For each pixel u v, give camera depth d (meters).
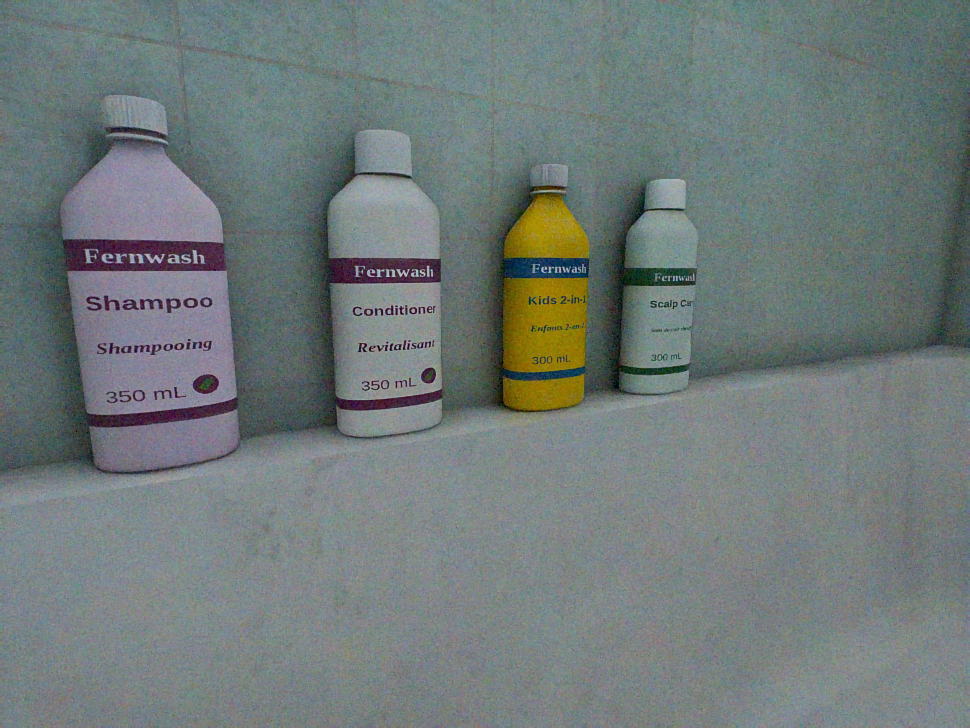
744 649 0.539
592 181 0.473
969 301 0.788
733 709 0.523
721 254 0.566
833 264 0.663
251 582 0.323
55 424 0.319
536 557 0.419
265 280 0.360
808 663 0.581
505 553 0.406
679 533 0.493
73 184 0.305
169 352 0.298
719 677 0.522
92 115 0.304
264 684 0.328
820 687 0.572
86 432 0.327
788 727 0.529
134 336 0.289
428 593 0.377
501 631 0.406
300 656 0.337
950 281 0.806
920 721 0.537
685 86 0.505
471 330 0.440
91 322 0.283
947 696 0.569
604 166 0.476
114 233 0.278
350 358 0.353
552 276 0.413
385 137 0.340
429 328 0.372
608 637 0.455
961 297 0.796
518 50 0.420
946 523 0.699
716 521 0.516
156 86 0.315
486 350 0.450
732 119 0.541
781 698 0.550
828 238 0.650
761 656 0.552
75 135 0.302
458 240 0.422
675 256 0.471
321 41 0.353
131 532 0.294
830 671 0.589
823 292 0.663
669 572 0.488
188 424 0.309
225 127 0.335
